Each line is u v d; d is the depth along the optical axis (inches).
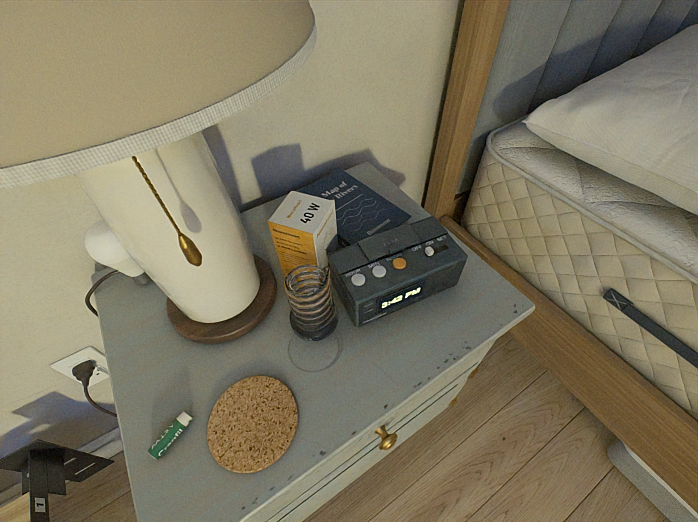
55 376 25.22
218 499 13.14
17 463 23.18
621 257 23.47
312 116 22.93
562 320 28.75
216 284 14.85
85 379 24.80
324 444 14.28
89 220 19.30
